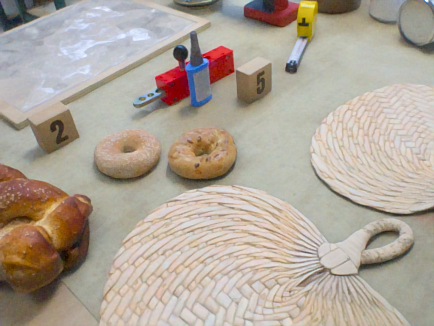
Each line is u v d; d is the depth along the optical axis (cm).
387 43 75.1
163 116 63.9
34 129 57.4
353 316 37.9
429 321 37.4
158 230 46.8
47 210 44.2
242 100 65.4
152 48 78.3
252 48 77.8
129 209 50.1
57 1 206.9
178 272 42.8
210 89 65.6
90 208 46.0
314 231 44.8
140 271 43.1
